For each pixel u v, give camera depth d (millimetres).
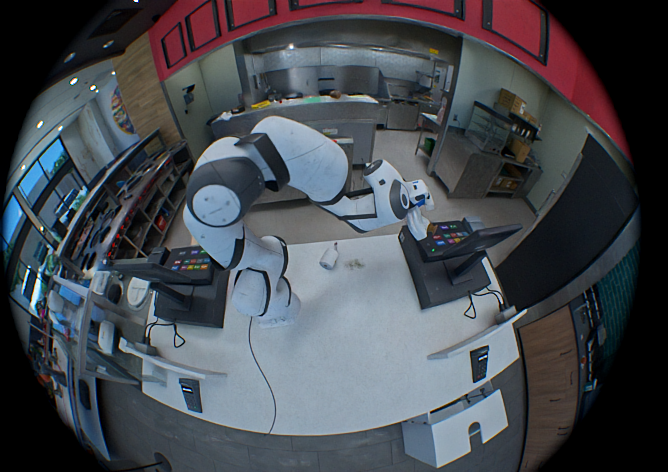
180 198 2594
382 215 442
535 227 981
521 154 1586
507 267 1384
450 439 409
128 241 1420
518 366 868
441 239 787
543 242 874
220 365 609
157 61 1183
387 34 1765
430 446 441
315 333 710
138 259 959
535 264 974
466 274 688
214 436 782
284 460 713
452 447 356
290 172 274
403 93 3564
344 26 1698
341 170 303
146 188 1740
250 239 397
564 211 591
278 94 3372
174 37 889
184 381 488
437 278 709
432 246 758
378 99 3188
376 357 631
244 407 500
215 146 243
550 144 1298
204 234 302
